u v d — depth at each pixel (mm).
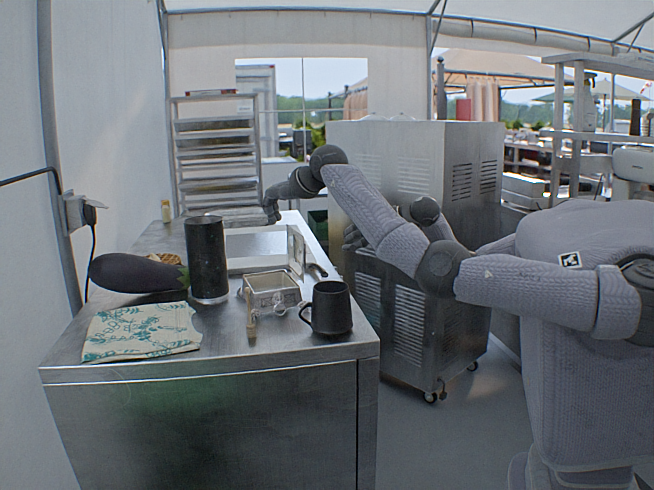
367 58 3125
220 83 2972
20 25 853
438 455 1729
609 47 3406
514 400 2057
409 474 1634
